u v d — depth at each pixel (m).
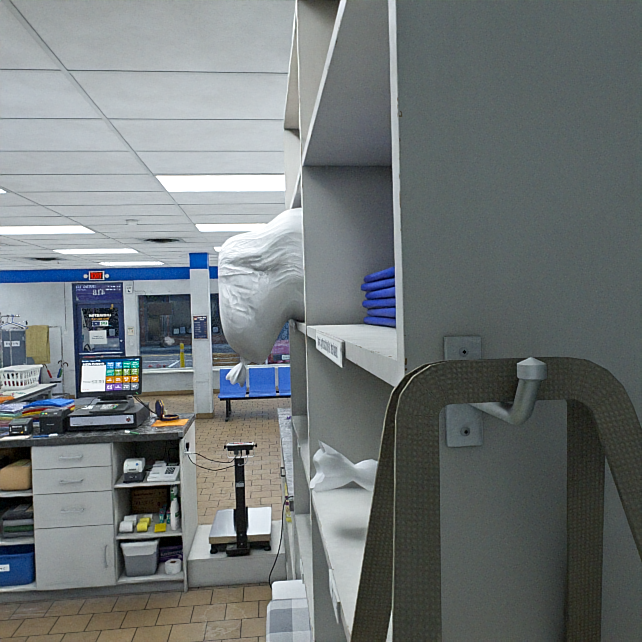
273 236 1.352
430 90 0.337
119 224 6.545
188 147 3.556
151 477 3.805
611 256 0.350
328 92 0.752
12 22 1.988
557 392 0.275
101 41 2.144
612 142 0.349
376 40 0.609
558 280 0.347
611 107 0.348
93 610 3.614
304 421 1.857
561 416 0.349
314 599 1.159
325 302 1.148
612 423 0.270
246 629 3.351
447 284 0.340
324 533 0.929
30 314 12.592
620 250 0.351
